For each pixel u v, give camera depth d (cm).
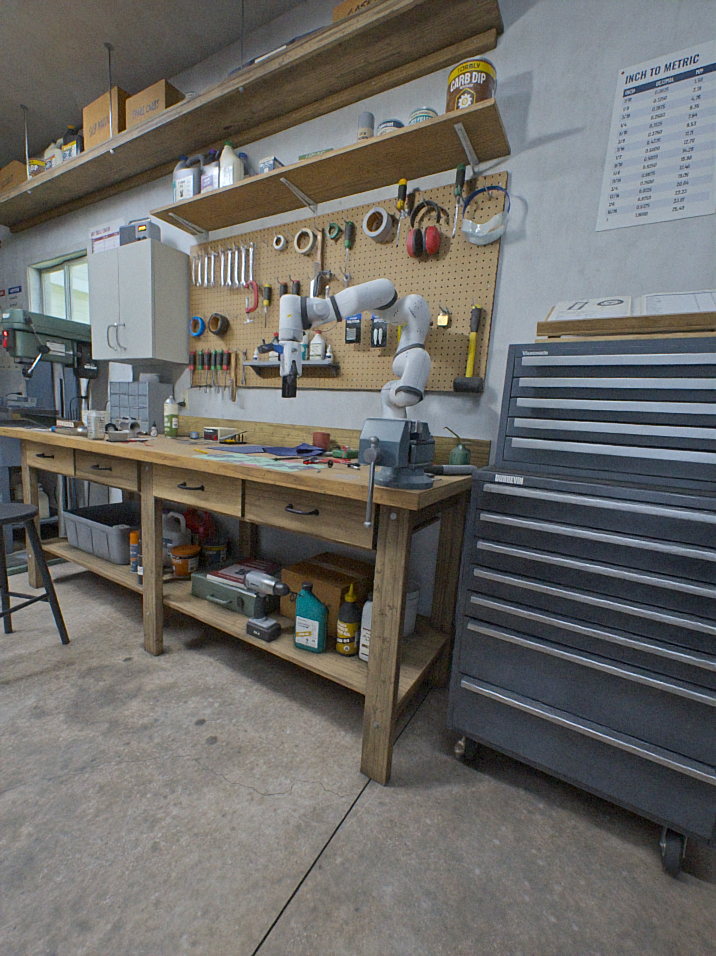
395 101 162.6
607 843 108.2
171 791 114.6
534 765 114.8
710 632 88.0
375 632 116.5
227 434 209.6
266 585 145.9
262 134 194.3
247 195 181.8
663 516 92.6
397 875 97.2
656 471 103.4
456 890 94.9
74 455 192.5
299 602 142.7
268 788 117.4
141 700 149.1
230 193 181.1
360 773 124.4
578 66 131.3
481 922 89.1
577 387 110.4
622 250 130.2
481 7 132.9
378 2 134.2
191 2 182.3
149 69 220.0
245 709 147.9
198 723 139.9
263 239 200.5
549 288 141.6
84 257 294.1
